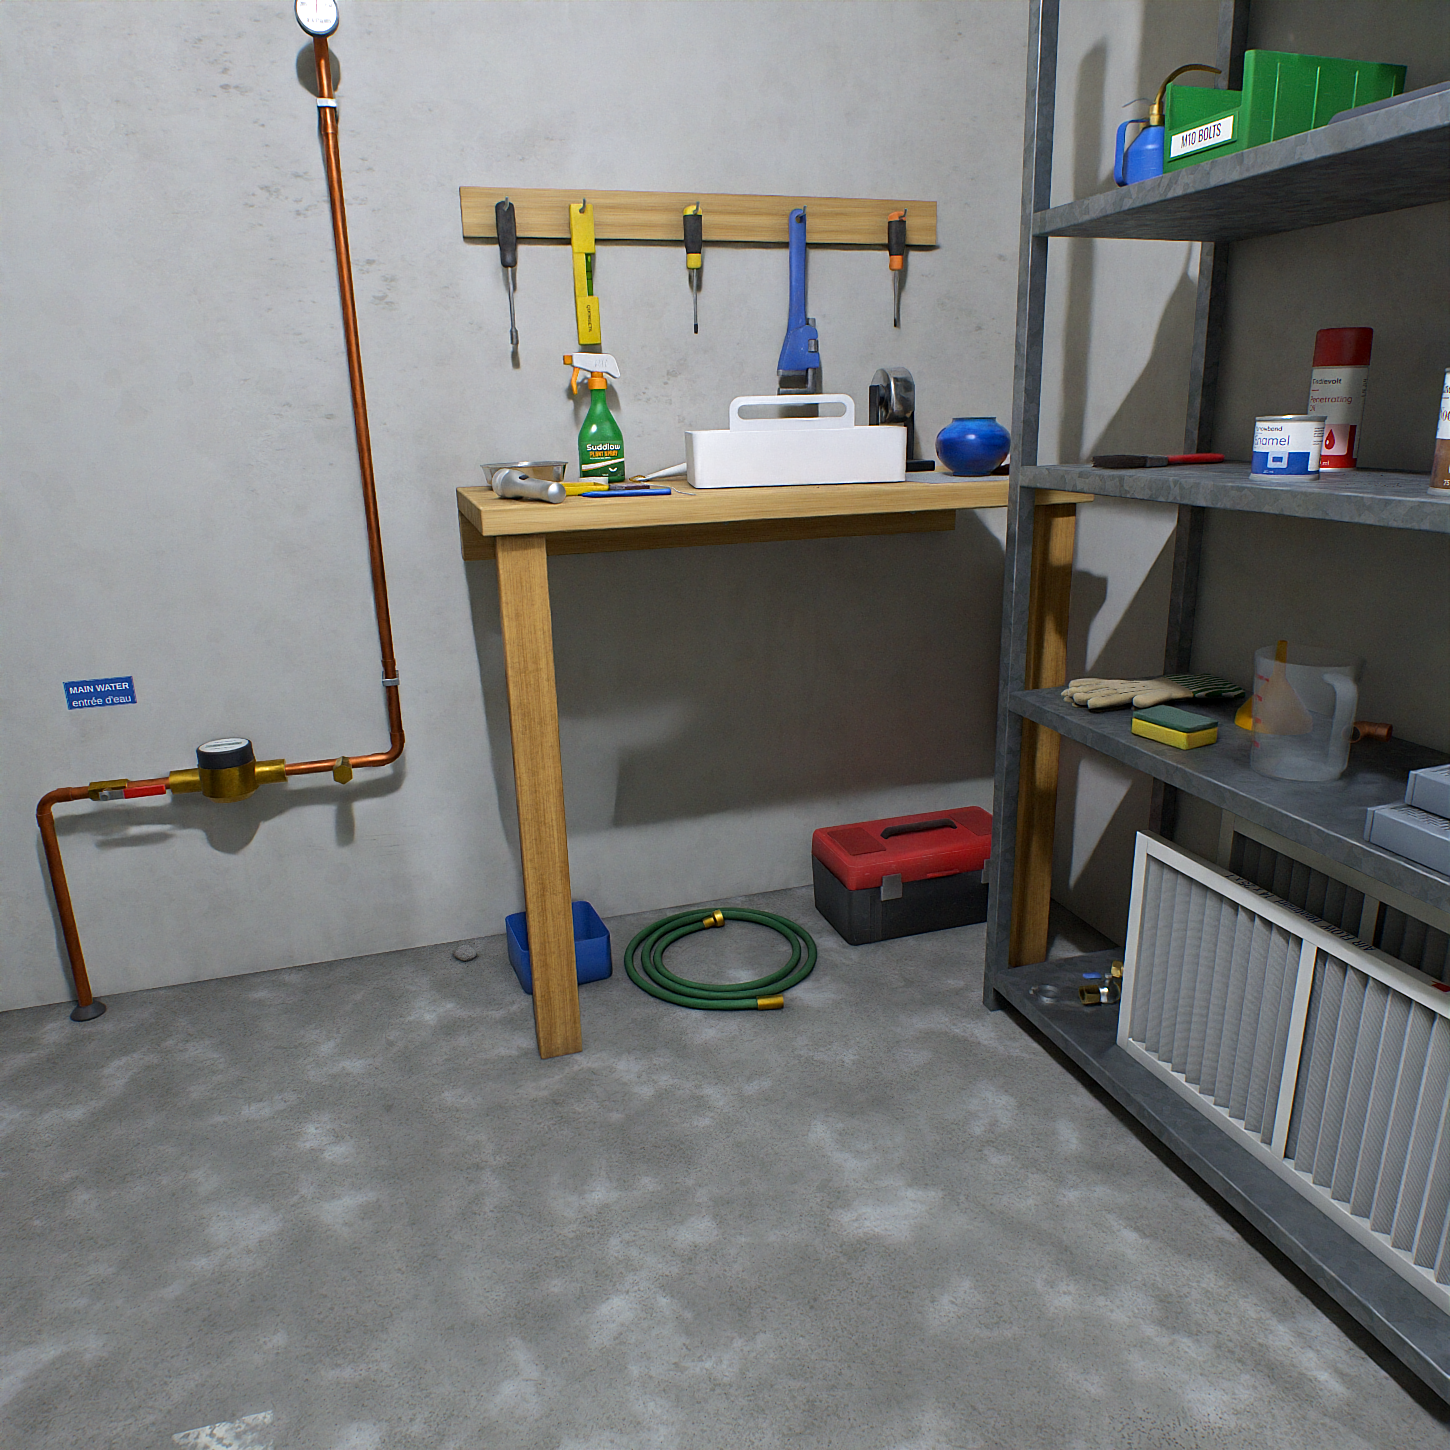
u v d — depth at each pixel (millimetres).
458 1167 1519
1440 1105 1124
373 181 1774
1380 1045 1183
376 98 1742
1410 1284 1165
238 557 1867
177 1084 1723
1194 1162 1393
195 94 1667
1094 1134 1551
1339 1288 1176
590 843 2211
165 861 1967
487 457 1947
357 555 1925
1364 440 1440
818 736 2302
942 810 2321
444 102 1773
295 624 1925
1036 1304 1258
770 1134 1573
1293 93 1222
